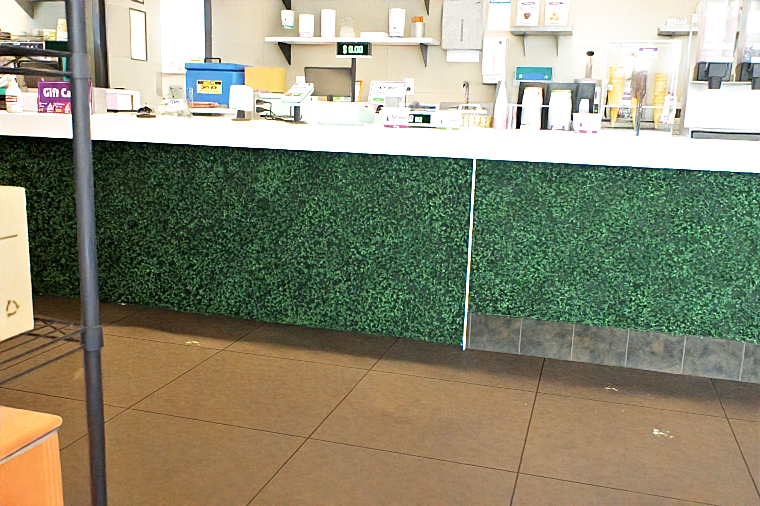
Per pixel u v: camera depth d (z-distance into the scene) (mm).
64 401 2316
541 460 2024
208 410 2283
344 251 3046
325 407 2334
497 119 3098
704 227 2625
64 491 1787
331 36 5317
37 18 6190
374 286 3021
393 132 2810
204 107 5119
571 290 2799
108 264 3378
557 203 2764
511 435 2174
